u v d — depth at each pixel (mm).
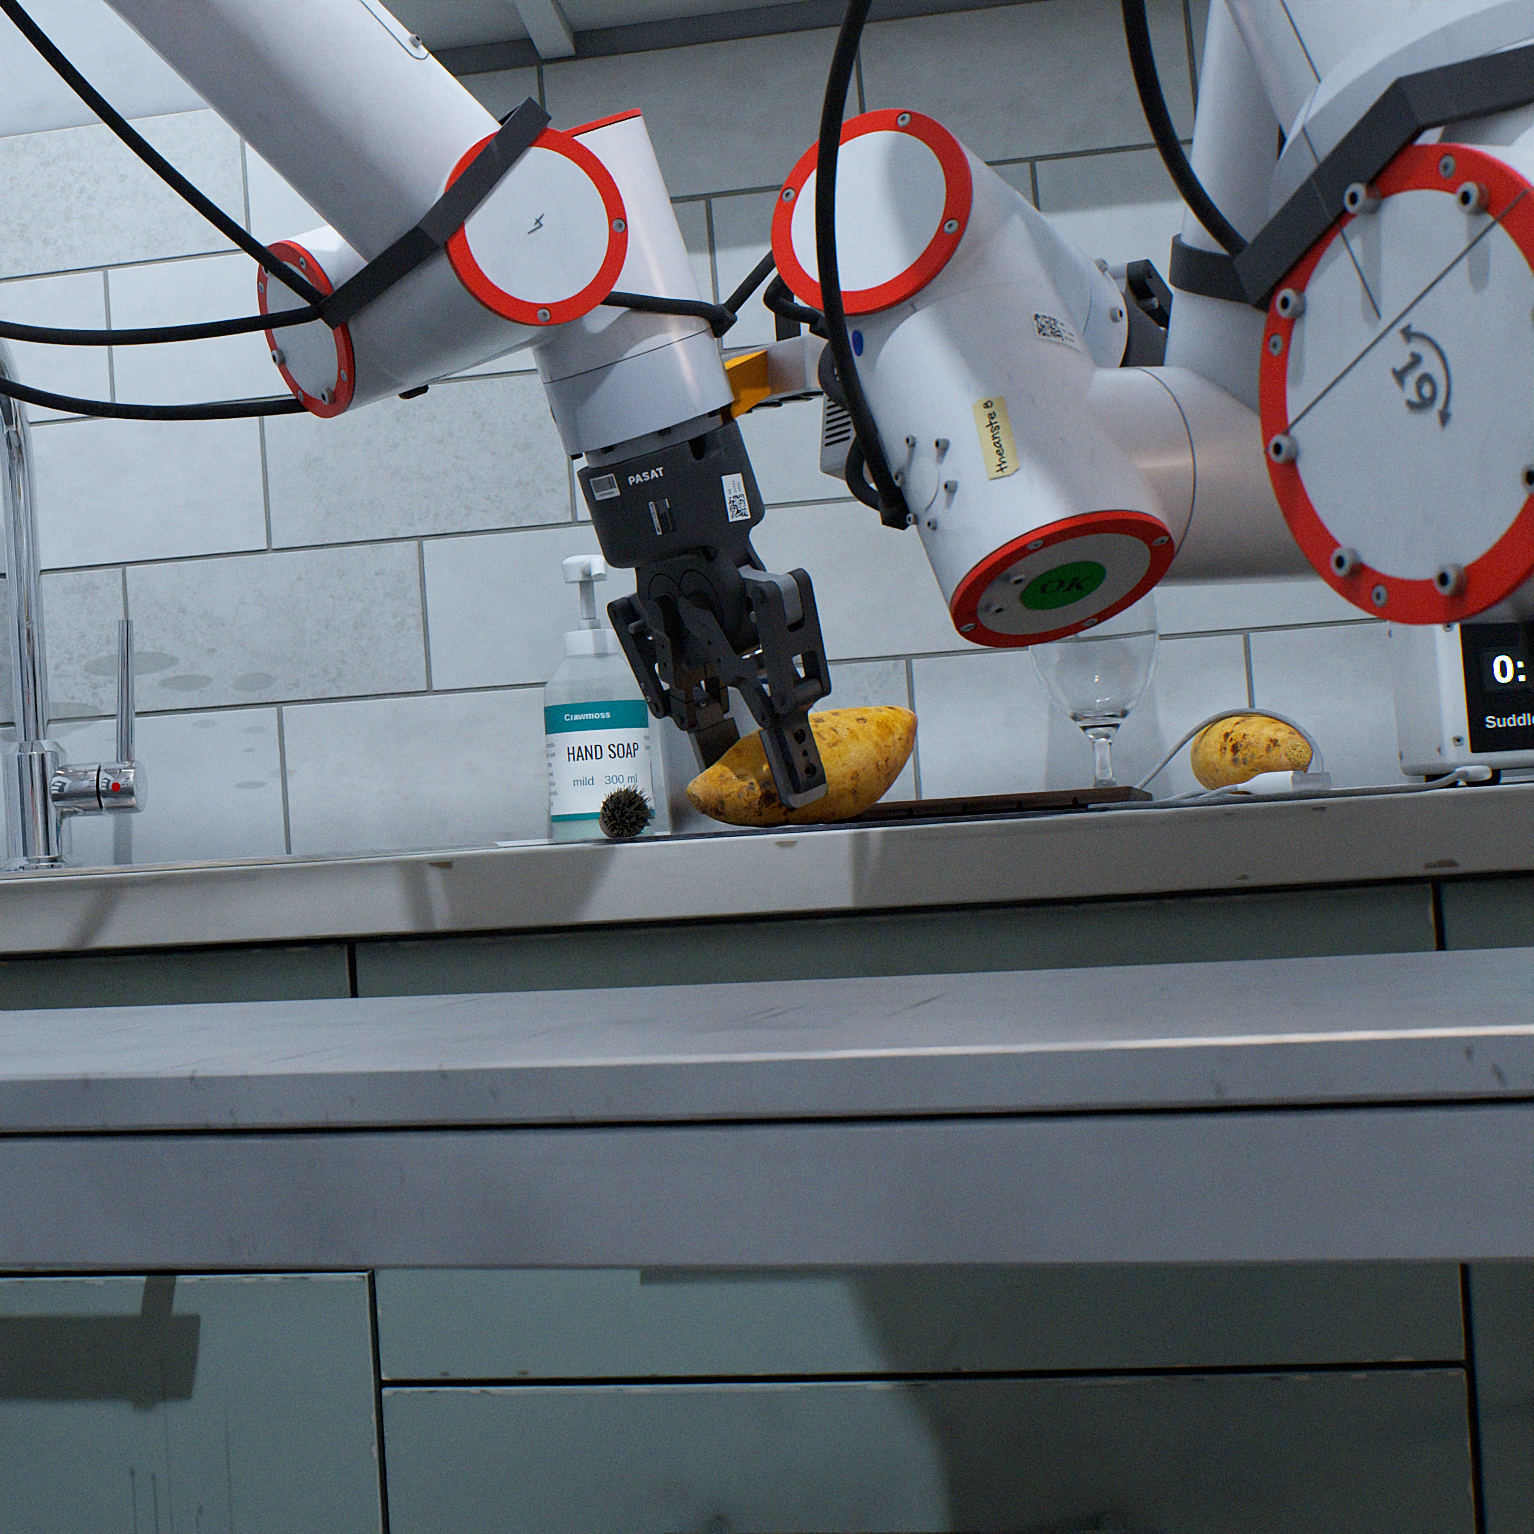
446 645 1871
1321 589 1706
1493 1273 1130
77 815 1848
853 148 1051
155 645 1931
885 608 1786
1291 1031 672
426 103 1128
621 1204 735
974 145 1782
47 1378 1316
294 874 1272
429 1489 1260
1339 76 721
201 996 1303
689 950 1237
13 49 1993
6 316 1976
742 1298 1222
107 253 1956
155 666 1931
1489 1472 1126
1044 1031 726
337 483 1898
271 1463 1282
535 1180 746
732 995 976
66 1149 806
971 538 981
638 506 1277
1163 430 990
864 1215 708
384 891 1260
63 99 1980
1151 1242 677
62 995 1323
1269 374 739
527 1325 1250
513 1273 1253
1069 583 992
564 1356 1244
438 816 1867
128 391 1946
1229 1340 1160
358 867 1264
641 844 1227
